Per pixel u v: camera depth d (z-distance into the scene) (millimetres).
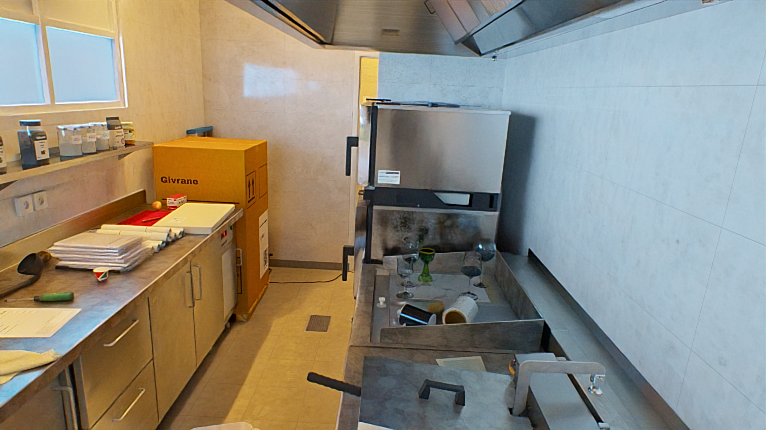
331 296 4132
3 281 1993
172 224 2744
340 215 4585
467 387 1301
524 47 2276
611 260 1529
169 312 2320
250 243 3561
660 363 1238
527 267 2219
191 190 3362
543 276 2118
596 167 1673
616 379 1363
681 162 1195
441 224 2390
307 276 4537
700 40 1147
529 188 2429
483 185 2333
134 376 2013
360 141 2289
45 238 2356
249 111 4343
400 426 1096
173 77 3702
